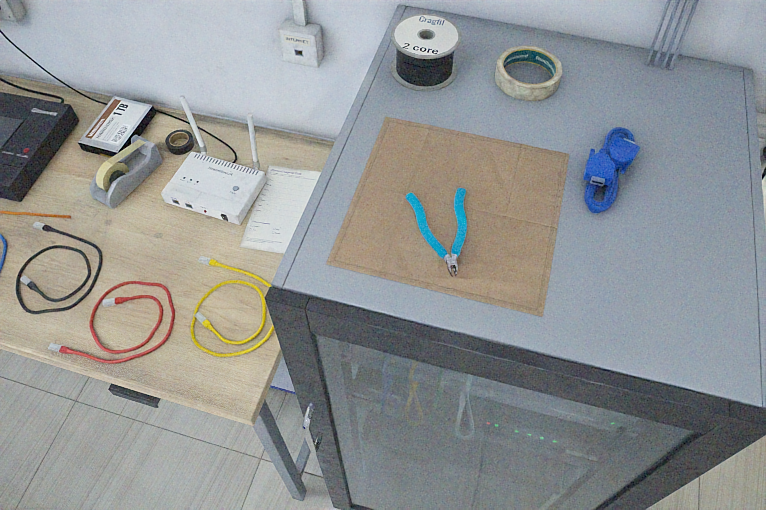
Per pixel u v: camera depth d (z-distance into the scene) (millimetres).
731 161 819
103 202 1231
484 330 681
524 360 661
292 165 1294
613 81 905
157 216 1222
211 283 1136
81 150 1321
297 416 1820
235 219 1193
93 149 1301
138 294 1123
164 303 1113
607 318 689
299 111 1289
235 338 1075
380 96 887
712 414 632
